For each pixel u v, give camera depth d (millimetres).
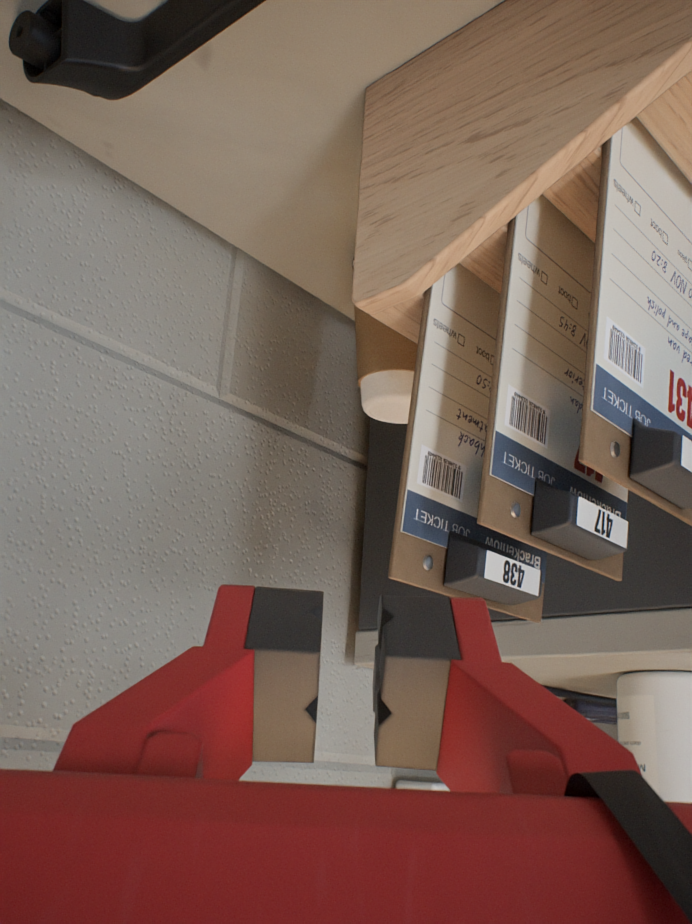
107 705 94
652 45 300
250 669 107
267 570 532
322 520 578
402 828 70
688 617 428
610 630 452
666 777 468
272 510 544
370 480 594
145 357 489
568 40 328
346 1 365
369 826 70
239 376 541
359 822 71
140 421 478
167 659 465
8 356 424
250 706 109
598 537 337
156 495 478
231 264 554
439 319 364
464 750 107
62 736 413
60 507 432
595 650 455
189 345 515
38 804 70
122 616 448
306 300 604
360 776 566
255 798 73
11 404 421
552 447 349
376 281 365
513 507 325
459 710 107
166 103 428
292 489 561
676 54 293
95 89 387
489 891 65
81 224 470
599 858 69
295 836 69
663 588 440
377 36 382
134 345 484
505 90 344
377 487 588
